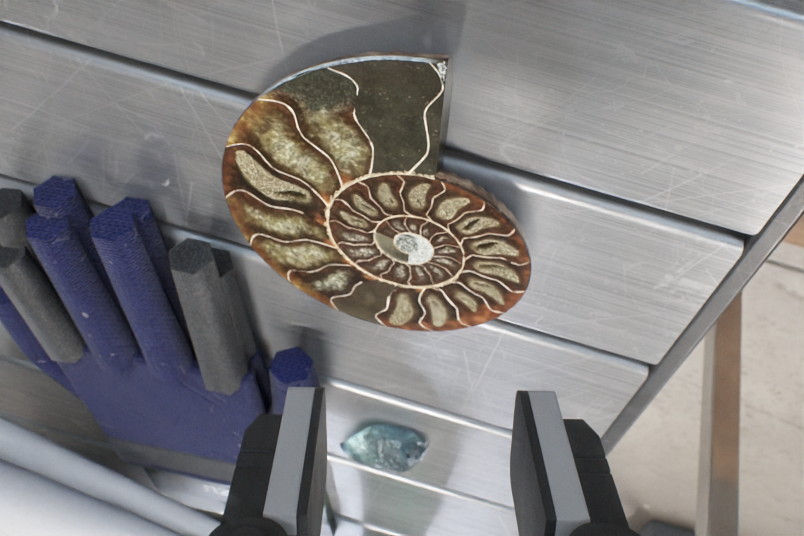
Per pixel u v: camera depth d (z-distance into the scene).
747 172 0.218
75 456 0.405
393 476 0.409
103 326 0.315
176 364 0.324
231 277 0.295
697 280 0.253
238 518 0.132
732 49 0.193
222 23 0.223
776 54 0.191
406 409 0.355
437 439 0.369
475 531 0.434
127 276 0.283
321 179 0.239
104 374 0.350
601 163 0.228
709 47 0.194
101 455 0.480
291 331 0.331
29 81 0.258
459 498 0.409
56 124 0.271
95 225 0.274
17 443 0.391
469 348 0.310
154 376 0.331
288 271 0.276
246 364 0.328
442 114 0.211
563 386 0.314
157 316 0.302
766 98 0.200
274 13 0.217
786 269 1.241
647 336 0.279
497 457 0.368
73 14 0.233
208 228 0.293
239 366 0.321
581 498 0.138
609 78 0.207
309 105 0.218
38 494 0.364
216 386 0.325
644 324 0.275
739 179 0.221
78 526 0.370
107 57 0.247
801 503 1.727
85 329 0.316
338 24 0.214
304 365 0.315
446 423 0.356
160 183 0.281
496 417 0.342
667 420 1.617
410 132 0.217
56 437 0.476
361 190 0.238
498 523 0.419
